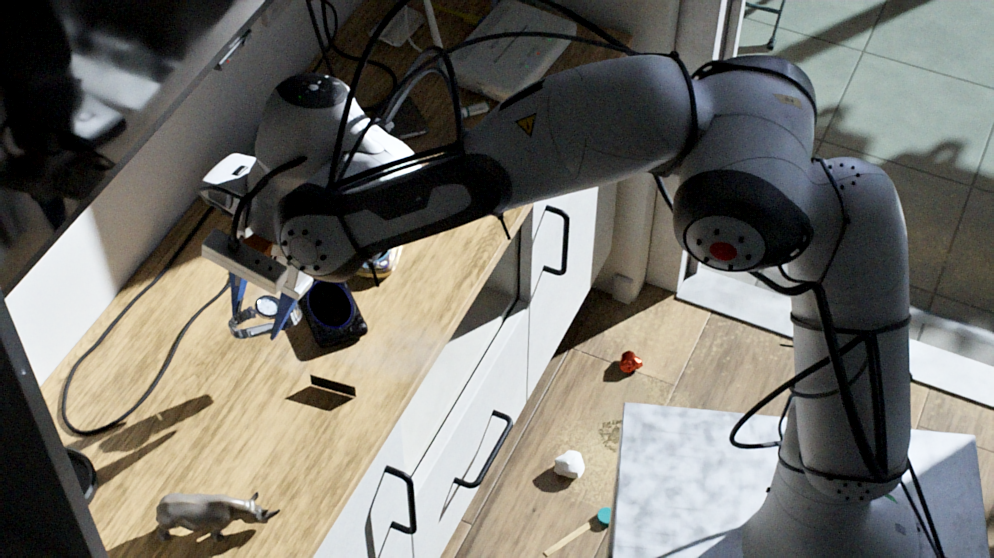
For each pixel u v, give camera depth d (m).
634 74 1.227
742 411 2.434
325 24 2.021
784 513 1.604
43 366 1.696
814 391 1.389
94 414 1.674
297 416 1.672
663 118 1.219
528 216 1.950
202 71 1.578
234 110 1.919
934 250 2.673
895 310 1.324
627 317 2.568
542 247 2.046
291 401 1.686
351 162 1.402
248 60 1.909
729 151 1.213
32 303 1.632
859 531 1.608
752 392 2.460
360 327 1.733
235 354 1.731
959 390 2.458
